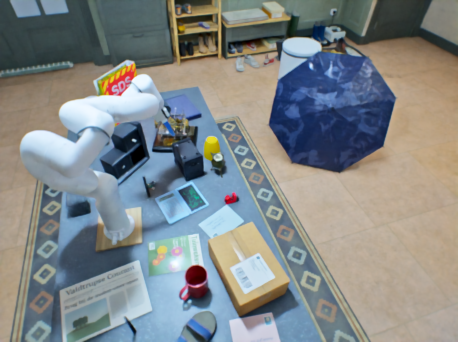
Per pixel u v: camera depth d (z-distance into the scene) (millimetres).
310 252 2015
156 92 1078
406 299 1801
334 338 1650
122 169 1422
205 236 1220
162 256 1156
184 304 1032
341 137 2380
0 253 2026
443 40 4177
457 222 2185
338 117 2318
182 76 3708
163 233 1231
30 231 2141
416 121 3040
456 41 4031
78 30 3674
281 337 959
